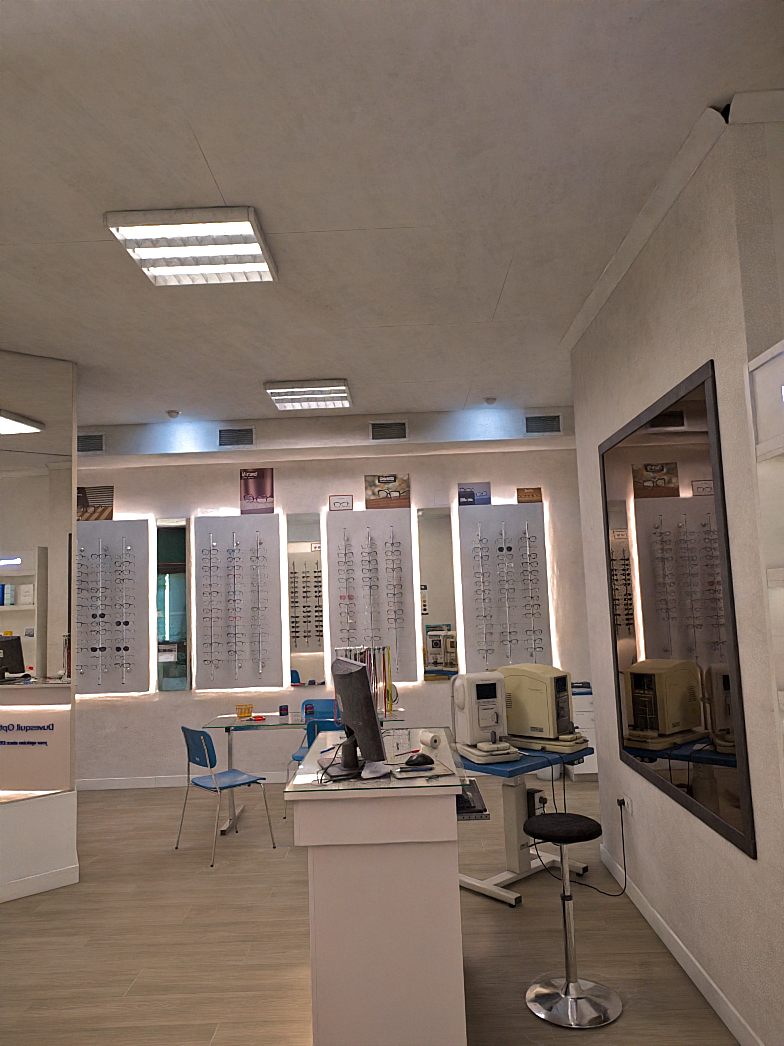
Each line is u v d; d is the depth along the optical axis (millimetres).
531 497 7031
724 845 2817
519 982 3208
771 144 2544
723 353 2649
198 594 6986
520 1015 2961
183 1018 3037
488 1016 2962
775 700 2257
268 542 7023
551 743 4316
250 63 2276
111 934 3841
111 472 7209
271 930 3805
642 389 3523
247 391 5776
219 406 6183
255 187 2949
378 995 2558
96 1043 2892
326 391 5729
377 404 6313
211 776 5253
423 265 3698
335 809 2583
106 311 4122
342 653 6907
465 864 4619
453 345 4897
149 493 7181
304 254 3532
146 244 3282
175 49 2209
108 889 4452
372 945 2575
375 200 3079
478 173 2912
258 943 3667
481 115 2563
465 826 5371
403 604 6942
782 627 2264
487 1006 3033
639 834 3858
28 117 2489
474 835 5164
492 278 3882
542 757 4206
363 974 2566
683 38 2248
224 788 4995
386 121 2574
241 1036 2894
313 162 2797
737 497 2584
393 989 2559
